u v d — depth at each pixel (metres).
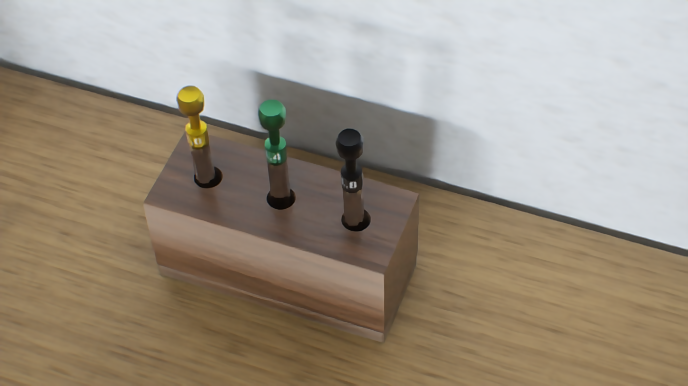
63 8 0.569
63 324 0.525
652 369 0.508
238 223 0.494
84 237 0.551
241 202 0.500
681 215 0.529
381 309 0.498
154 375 0.510
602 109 0.499
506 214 0.554
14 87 0.603
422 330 0.521
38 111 0.594
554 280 0.534
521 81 0.503
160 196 0.503
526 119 0.518
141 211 0.559
